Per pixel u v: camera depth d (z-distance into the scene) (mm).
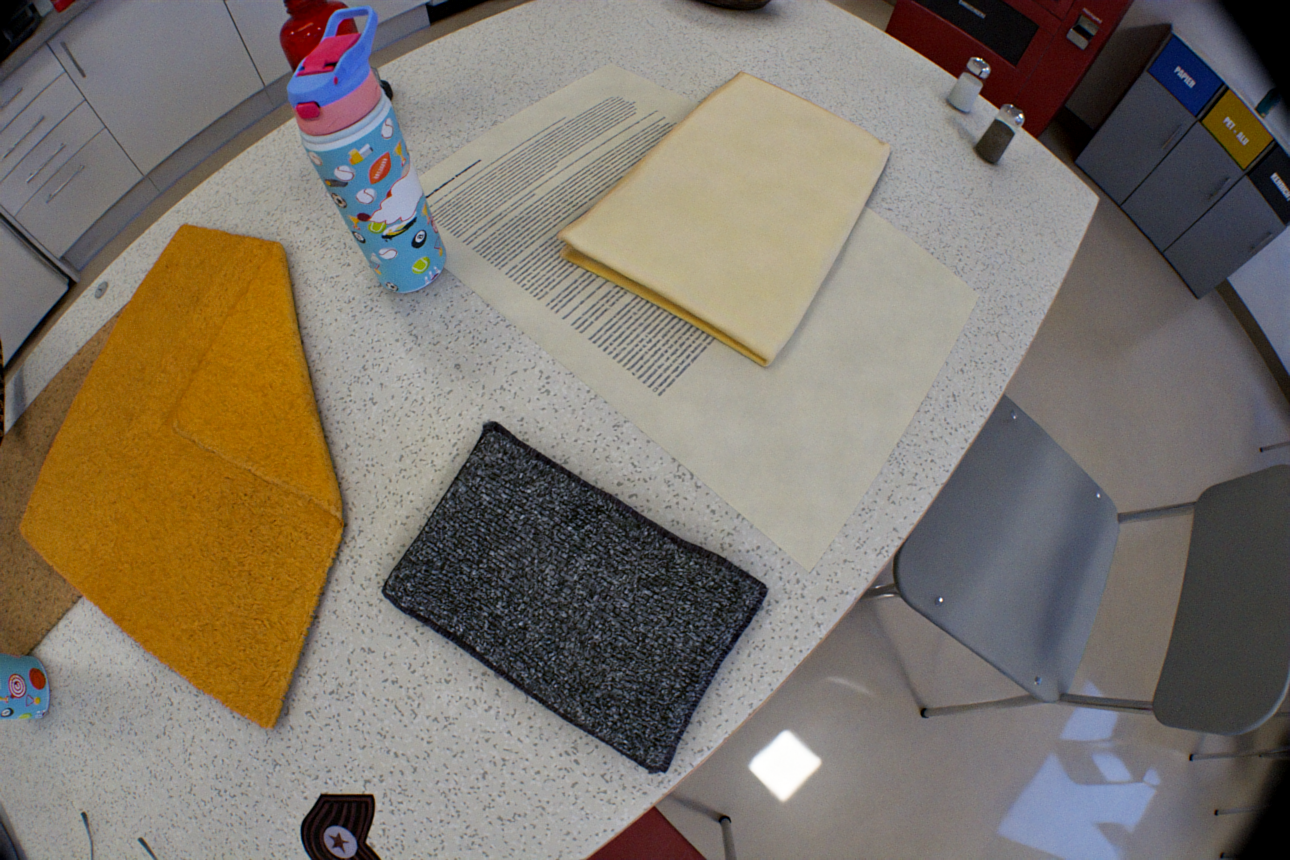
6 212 881
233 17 1134
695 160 443
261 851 253
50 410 359
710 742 302
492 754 296
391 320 400
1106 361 1307
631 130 485
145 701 282
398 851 266
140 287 397
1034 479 664
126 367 364
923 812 876
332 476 343
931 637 1019
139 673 289
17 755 234
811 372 393
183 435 342
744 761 932
